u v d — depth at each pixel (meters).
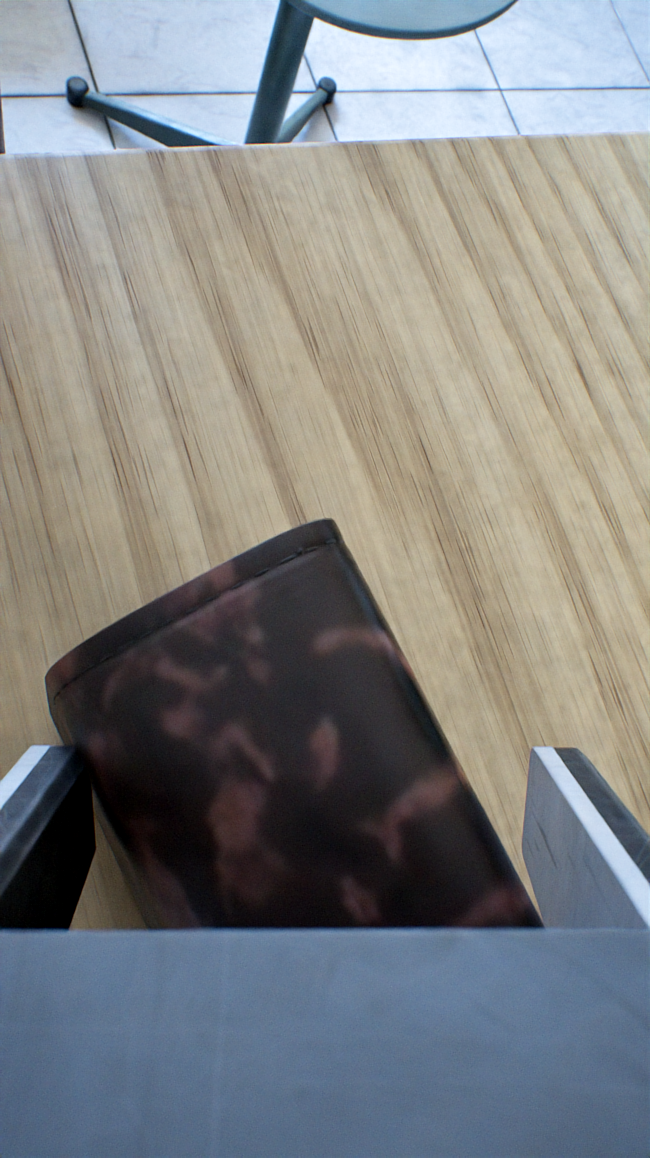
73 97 1.101
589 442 0.241
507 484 0.228
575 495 0.234
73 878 0.122
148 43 1.186
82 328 0.204
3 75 1.098
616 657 0.222
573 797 0.115
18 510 0.186
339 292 0.230
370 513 0.213
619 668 0.221
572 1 1.501
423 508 0.218
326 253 0.233
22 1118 0.052
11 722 0.173
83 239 0.211
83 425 0.197
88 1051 0.057
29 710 0.175
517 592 0.219
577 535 0.230
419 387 0.229
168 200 0.223
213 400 0.209
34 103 1.100
